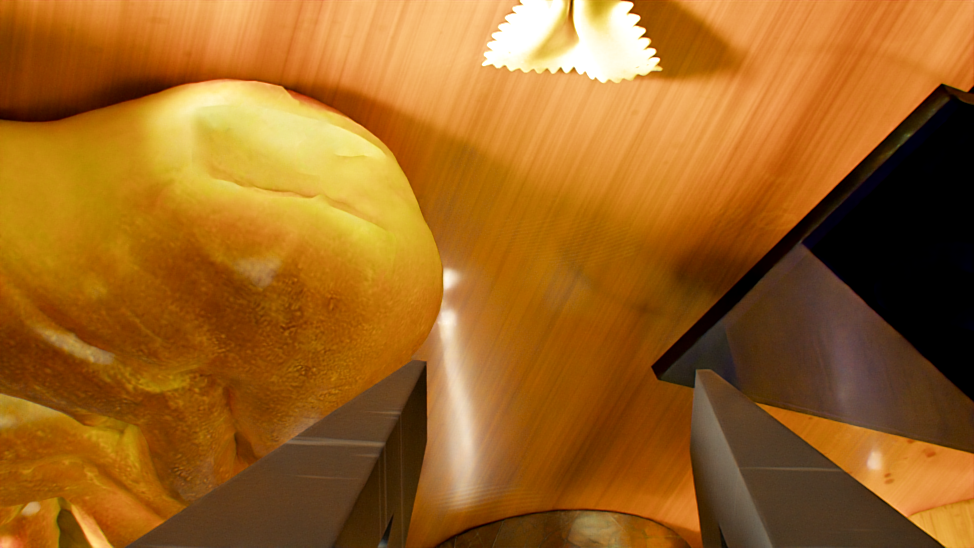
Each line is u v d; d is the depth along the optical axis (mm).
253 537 158
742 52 326
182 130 304
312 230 308
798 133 345
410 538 450
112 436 325
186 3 303
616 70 316
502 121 334
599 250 367
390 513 184
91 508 340
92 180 302
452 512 442
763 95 336
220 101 307
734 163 350
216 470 331
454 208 352
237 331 306
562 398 408
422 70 322
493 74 324
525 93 329
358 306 317
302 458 174
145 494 334
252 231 302
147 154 302
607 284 376
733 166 351
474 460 425
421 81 324
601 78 318
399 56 318
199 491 332
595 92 331
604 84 329
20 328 297
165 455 321
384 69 320
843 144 349
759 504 166
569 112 334
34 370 301
